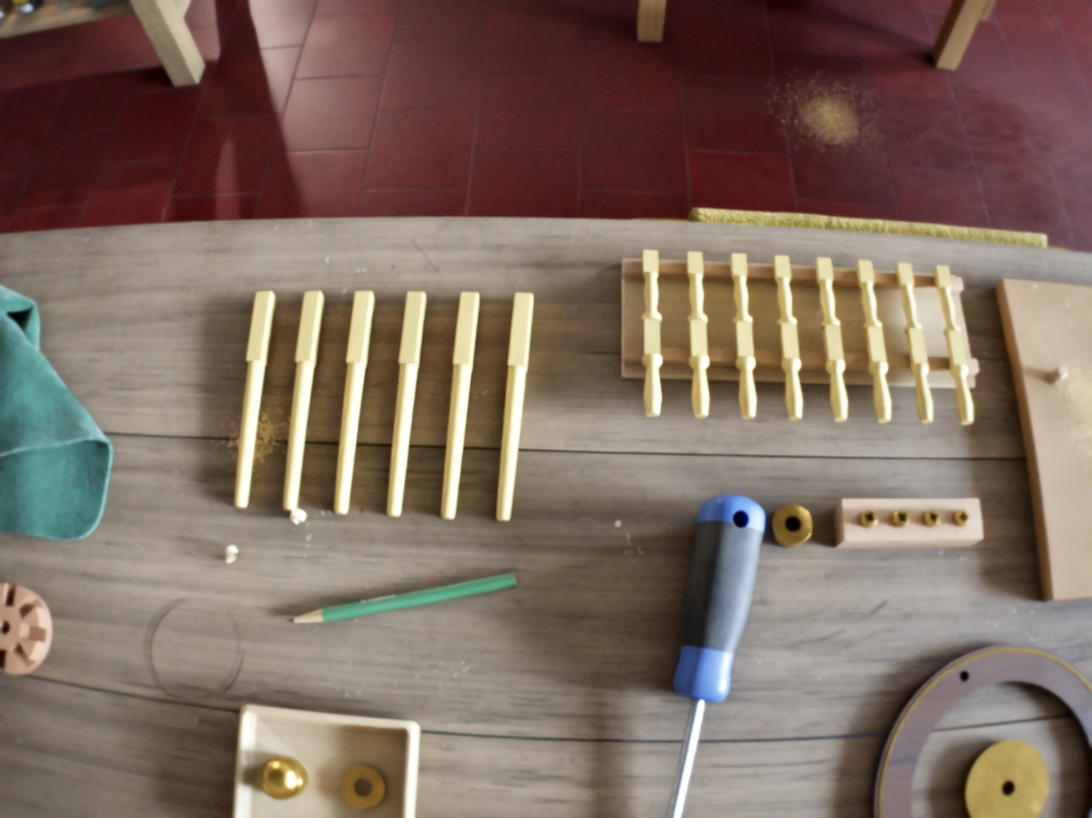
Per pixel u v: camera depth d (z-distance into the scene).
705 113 1.545
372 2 1.705
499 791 0.378
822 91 1.566
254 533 0.432
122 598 0.419
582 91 1.574
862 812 0.365
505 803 0.376
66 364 0.476
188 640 0.410
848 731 0.382
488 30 1.651
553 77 1.591
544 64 1.606
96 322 0.487
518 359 0.455
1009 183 1.474
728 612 0.382
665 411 0.452
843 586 0.411
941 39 1.547
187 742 0.388
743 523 0.404
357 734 0.387
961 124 1.534
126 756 0.385
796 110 1.546
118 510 0.438
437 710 0.395
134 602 0.418
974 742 0.375
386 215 1.472
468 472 0.442
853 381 0.451
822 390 0.454
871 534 0.403
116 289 0.496
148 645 0.408
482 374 0.464
